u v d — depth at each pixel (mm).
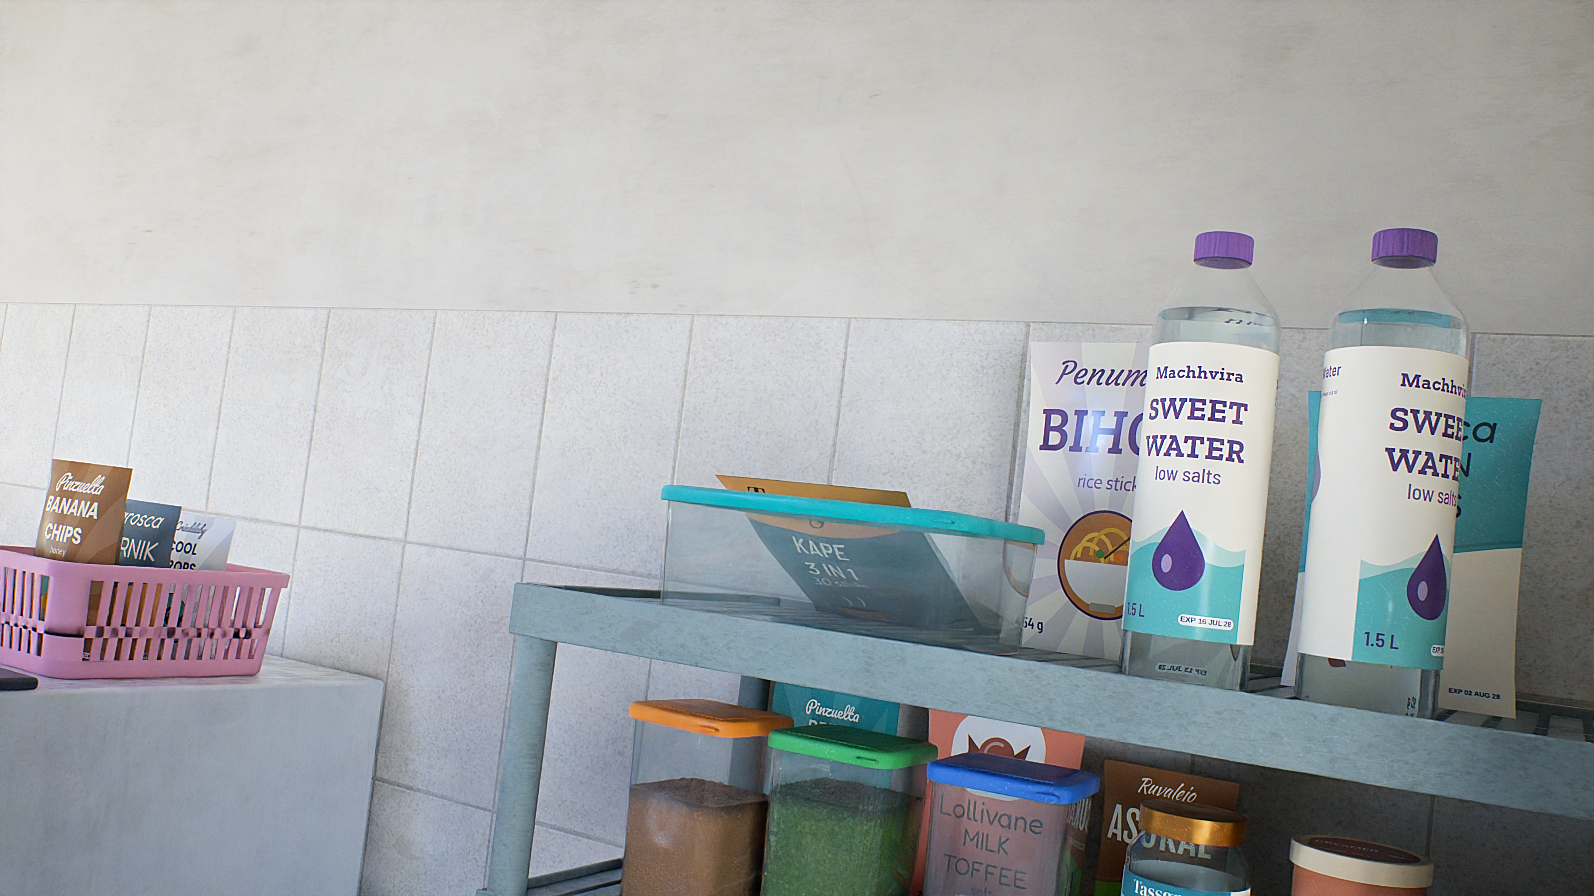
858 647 957
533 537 1627
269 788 1535
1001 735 1202
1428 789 767
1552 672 1086
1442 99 1178
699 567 1505
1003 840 1184
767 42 1543
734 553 1485
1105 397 1166
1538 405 995
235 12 2037
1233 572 905
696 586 1505
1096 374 1177
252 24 2013
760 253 1514
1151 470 933
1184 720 840
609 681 1548
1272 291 1233
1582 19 1129
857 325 1442
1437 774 766
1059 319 1332
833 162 1481
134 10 2172
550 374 1644
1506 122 1150
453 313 1735
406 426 1753
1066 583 1160
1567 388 1105
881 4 1474
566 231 1658
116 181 2139
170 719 1419
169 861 1427
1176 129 1295
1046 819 1173
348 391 1815
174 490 1974
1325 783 1162
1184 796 1117
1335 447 871
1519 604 1104
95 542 1420
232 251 1972
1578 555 1087
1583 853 1060
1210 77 1284
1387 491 845
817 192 1486
